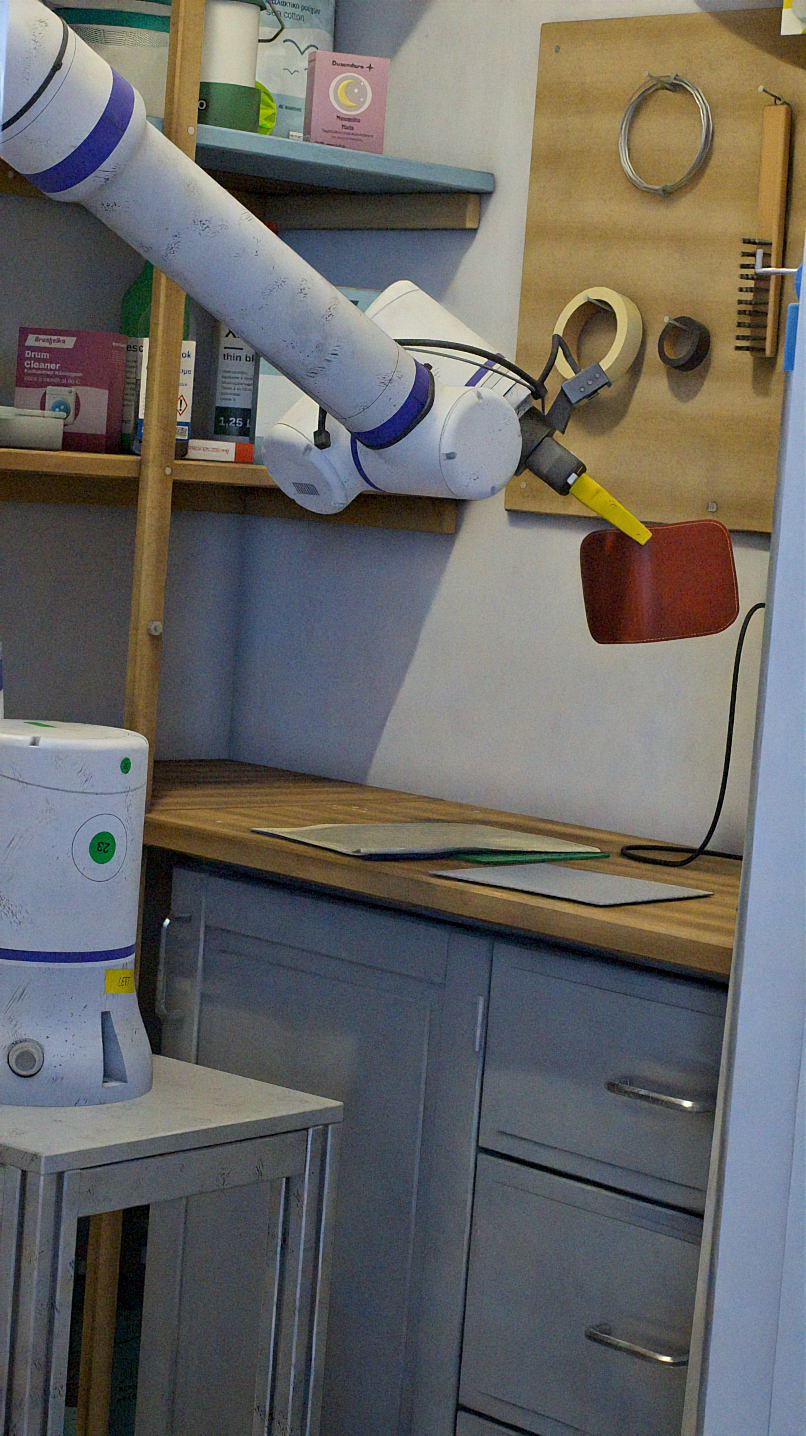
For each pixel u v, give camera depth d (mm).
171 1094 2456
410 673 3503
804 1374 1949
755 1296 1994
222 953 3086
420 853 2921
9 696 3494
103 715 3592
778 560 1977
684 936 2586
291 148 3186
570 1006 2737
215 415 3492
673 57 3191
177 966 3132
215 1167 2367
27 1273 2235
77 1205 2254
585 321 3272
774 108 3064
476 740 3427
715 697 3177
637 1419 2683
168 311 3072
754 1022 1993
